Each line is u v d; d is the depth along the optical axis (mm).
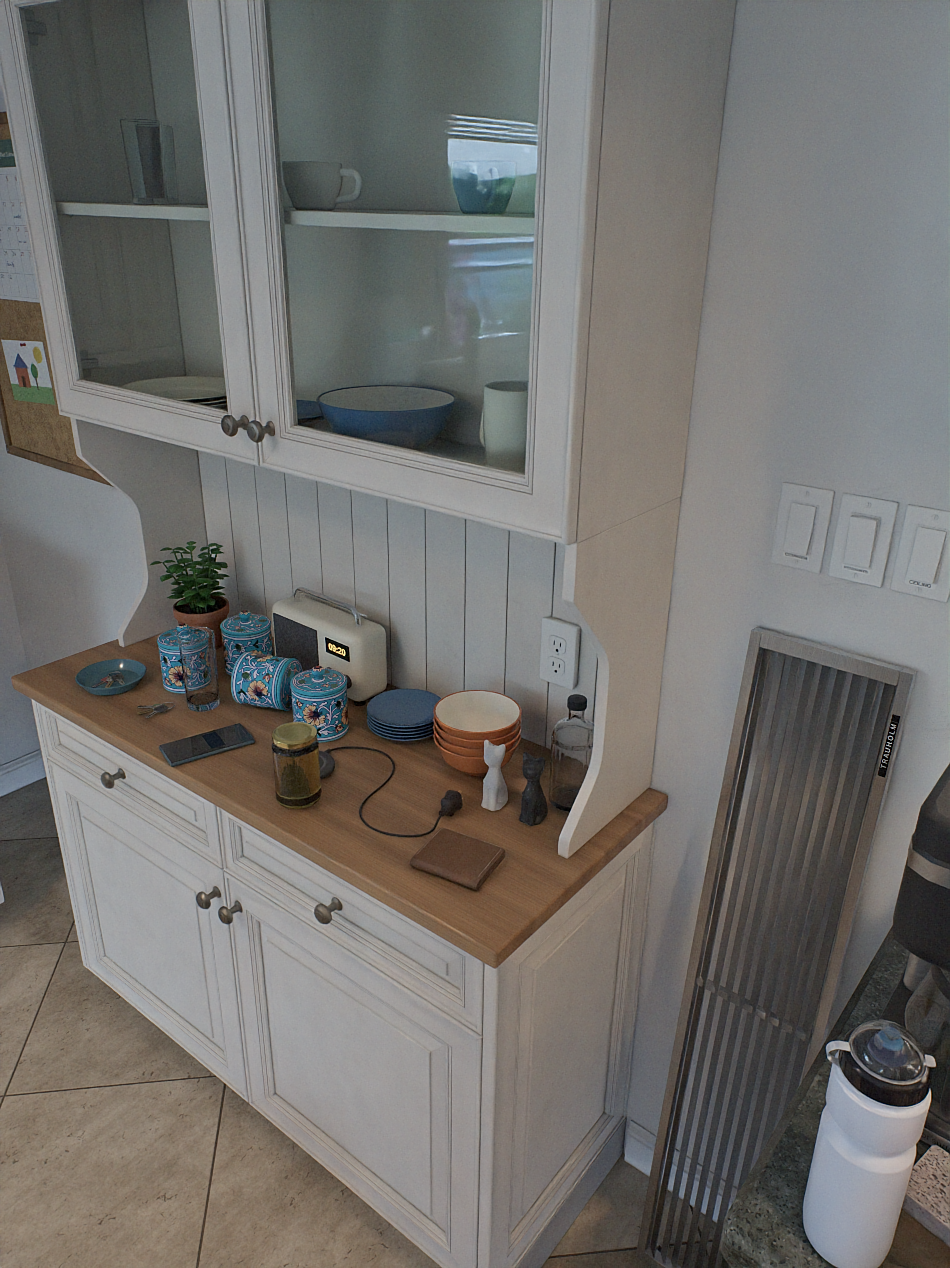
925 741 1280
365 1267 1726
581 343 1081
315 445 1405
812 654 1312
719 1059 1693
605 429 1170
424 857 1385
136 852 1884
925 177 1079
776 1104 1503
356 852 1422
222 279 1418
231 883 1680
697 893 1605
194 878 1767
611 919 1566
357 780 1598
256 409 1460
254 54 1243
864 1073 754
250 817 1516
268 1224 1795
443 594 1739
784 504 1292
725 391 1300
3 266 2329
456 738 1541
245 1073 1881
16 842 2831
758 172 1187
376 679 1822
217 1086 2066
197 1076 2090
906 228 1106
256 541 2041
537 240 1072
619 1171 1899
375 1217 1808
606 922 1553
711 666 1449
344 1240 1769
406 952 1420
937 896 847
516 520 1216
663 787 1580
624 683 1406
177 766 1632
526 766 1460
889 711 1298
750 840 1505
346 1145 1709
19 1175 1882
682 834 1586
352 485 1381
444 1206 1582
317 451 1407
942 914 850
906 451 1180
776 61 1137
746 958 1491
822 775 1339
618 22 976
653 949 1709
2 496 2743
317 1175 1883
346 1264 1730
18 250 2266
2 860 2755
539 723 1690
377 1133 1626
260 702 1781
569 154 1018
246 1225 1793
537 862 1406
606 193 1039
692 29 1085
